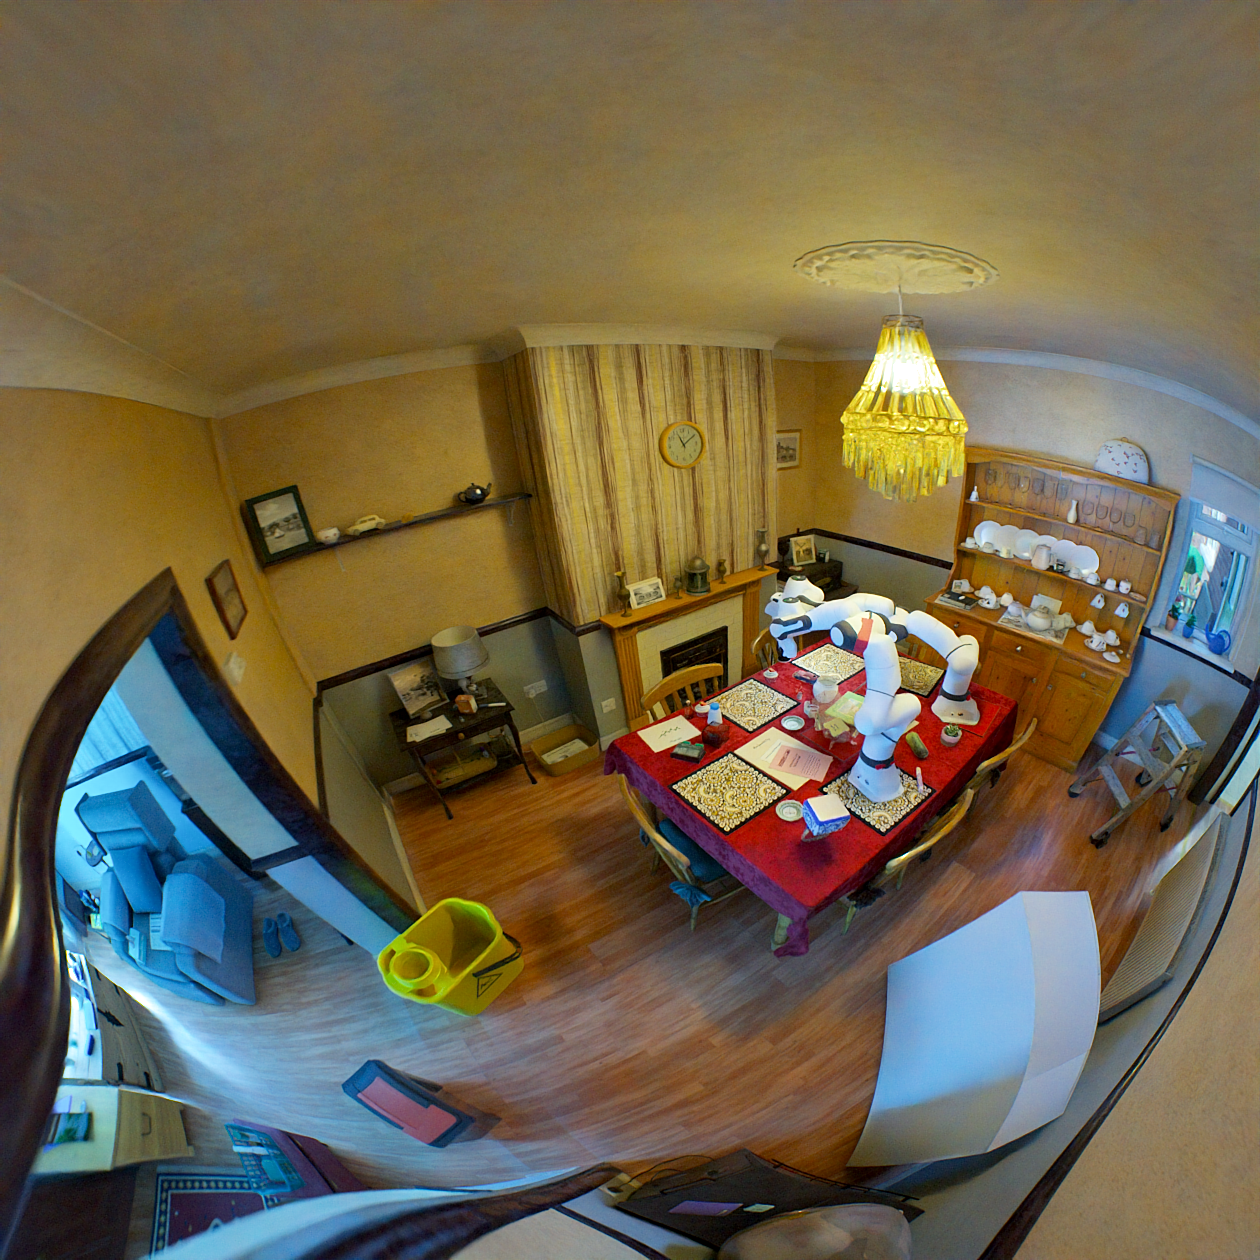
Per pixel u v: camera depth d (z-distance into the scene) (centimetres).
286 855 114.2
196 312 47.4
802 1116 83.4
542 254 82.5
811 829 131.3
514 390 200.1
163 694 81.8
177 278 28.4
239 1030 87.2
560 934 176.6
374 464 191.1
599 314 158.3
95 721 134.7
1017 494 232.0
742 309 161.7
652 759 183.7
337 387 166.0
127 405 55.8
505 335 172.3
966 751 164.5
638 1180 53.2
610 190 52.3
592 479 217.7
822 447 342.7
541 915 186.1
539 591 268.1
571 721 317.9
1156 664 184.3
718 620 303.4
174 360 65.7
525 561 255.9
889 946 152.3
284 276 53.5
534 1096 100.4
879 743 148.1
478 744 269.1
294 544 175.5
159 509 80.3
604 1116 92.3
